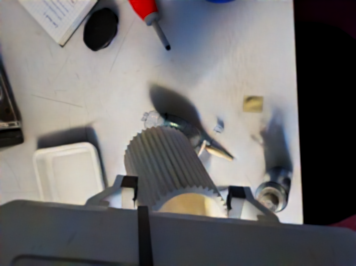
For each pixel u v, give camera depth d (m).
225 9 0.368
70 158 0.448
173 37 0.389
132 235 0.151
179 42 0.387
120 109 0.420
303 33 0.656
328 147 0.667
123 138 0.424
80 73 0.430
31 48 0.447
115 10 0.406
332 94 0.654
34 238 0.144
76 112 0.439
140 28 0.399
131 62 0.408
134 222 0.160
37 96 0.454
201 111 0.390
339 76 0.646
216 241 0.153
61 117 0.447
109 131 0.428
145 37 0.399
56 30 0.420
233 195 0.205
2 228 0.148
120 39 0.408
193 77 0.388
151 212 0.169
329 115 0.660
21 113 0.465
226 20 0.369
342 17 1.127
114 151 0.430
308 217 0.697
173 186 0.195
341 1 1.122
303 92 0.668
